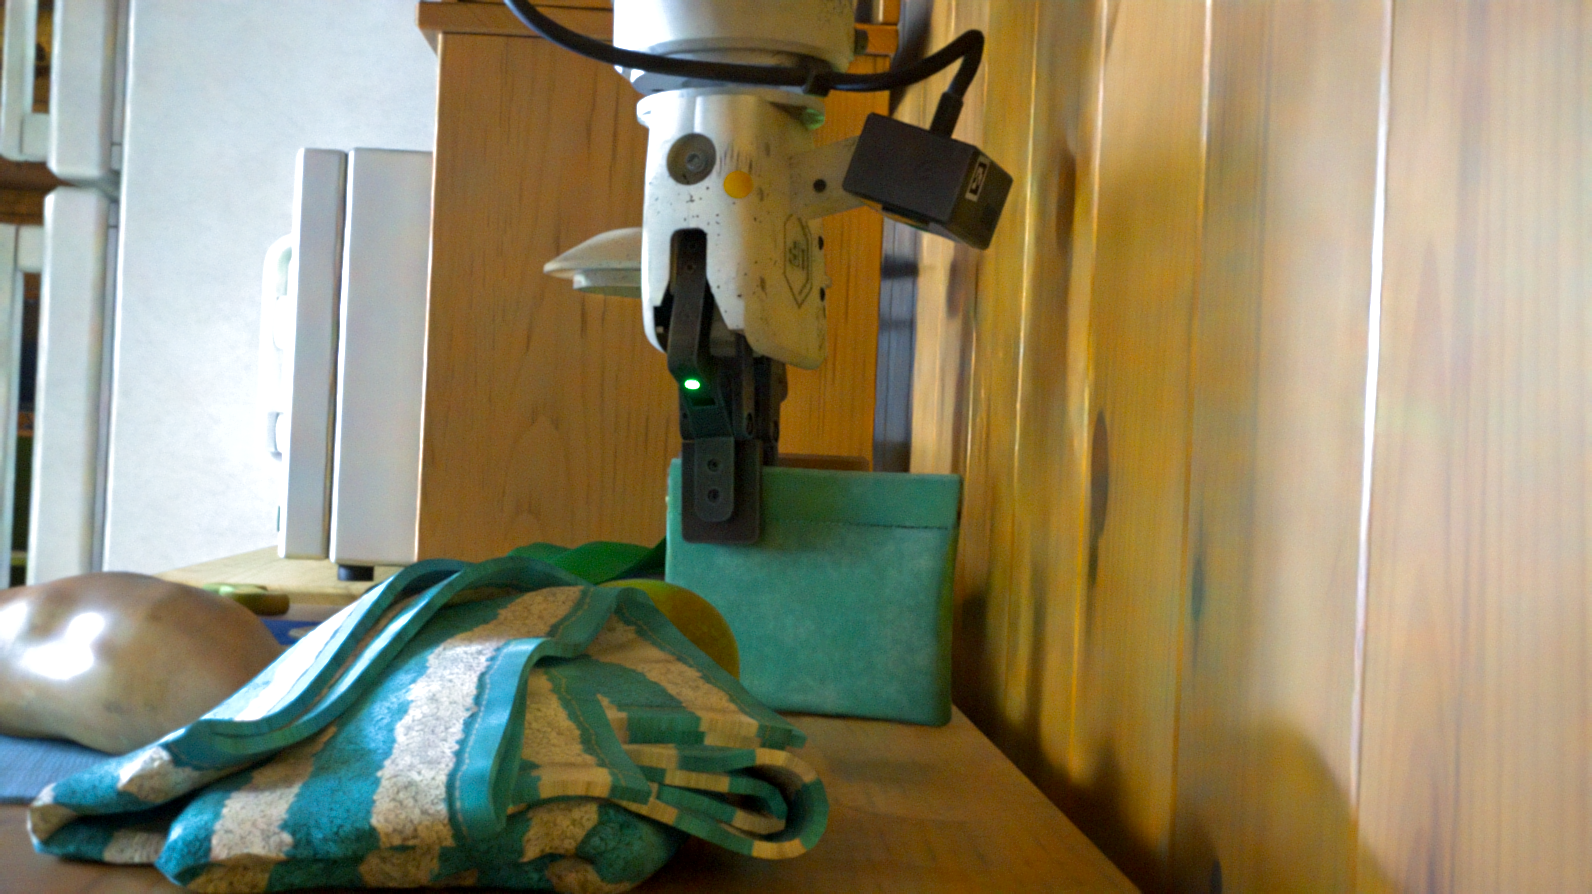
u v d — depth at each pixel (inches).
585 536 61.71
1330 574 20.99
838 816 27.81
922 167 36.84
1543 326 15.99
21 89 95.89
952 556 37.55
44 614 29.68
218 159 95.00
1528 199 16.40
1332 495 21.04
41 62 242.24
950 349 53.56
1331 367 21.27
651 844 22.19
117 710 28.37
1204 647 25.94
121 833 22.80
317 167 62.63
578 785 21.76
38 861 22.74
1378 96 20.19
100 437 95.24
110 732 28.73
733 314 36.81
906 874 24.16
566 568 47.77
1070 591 35.19
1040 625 38.01
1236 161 25.48
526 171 61.70
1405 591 18.78
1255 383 24.14
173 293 94.91
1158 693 28.33
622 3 38.55
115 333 95.03
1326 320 21.52
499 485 61.64
